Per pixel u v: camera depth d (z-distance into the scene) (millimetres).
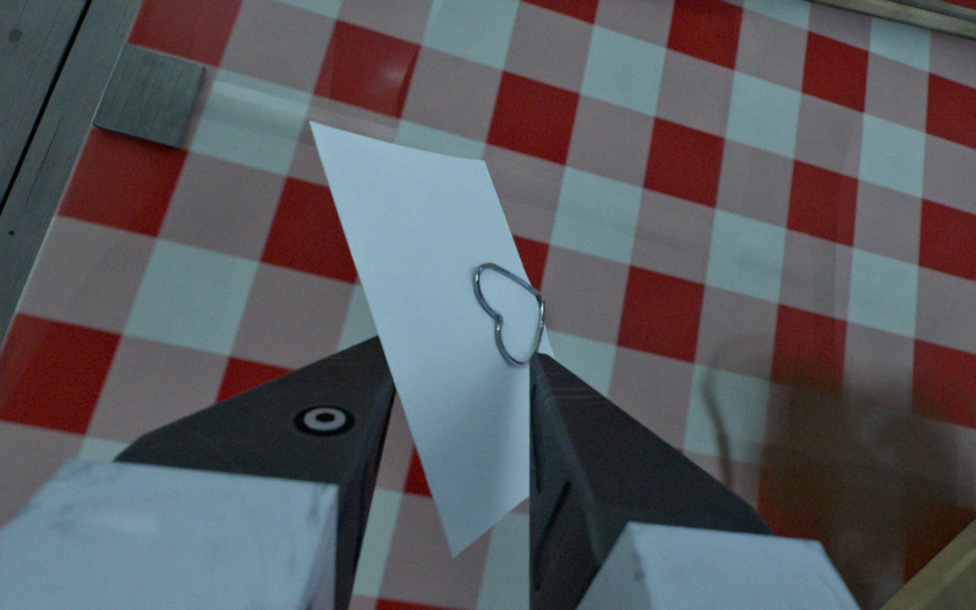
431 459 86
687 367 139
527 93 143
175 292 119
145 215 120
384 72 137
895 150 164
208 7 131
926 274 159
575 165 143
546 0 149
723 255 147
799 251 152
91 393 112
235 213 124
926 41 174
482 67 142
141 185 121
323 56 134
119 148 122
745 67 158
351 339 124
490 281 117
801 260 151
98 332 115
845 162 160
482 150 138
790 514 136
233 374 118
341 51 135
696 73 155
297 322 123
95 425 112
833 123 161
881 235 158
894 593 138
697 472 74
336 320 124
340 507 53
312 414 67
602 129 146
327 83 133
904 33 172
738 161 153
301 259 125
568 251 138
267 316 122
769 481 137
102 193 119
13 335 112
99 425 112
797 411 141
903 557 140
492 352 109
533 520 85
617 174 145
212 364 118
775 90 159
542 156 141
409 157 111
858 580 137
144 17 128
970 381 155
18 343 112
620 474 69
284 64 132
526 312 125
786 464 138
